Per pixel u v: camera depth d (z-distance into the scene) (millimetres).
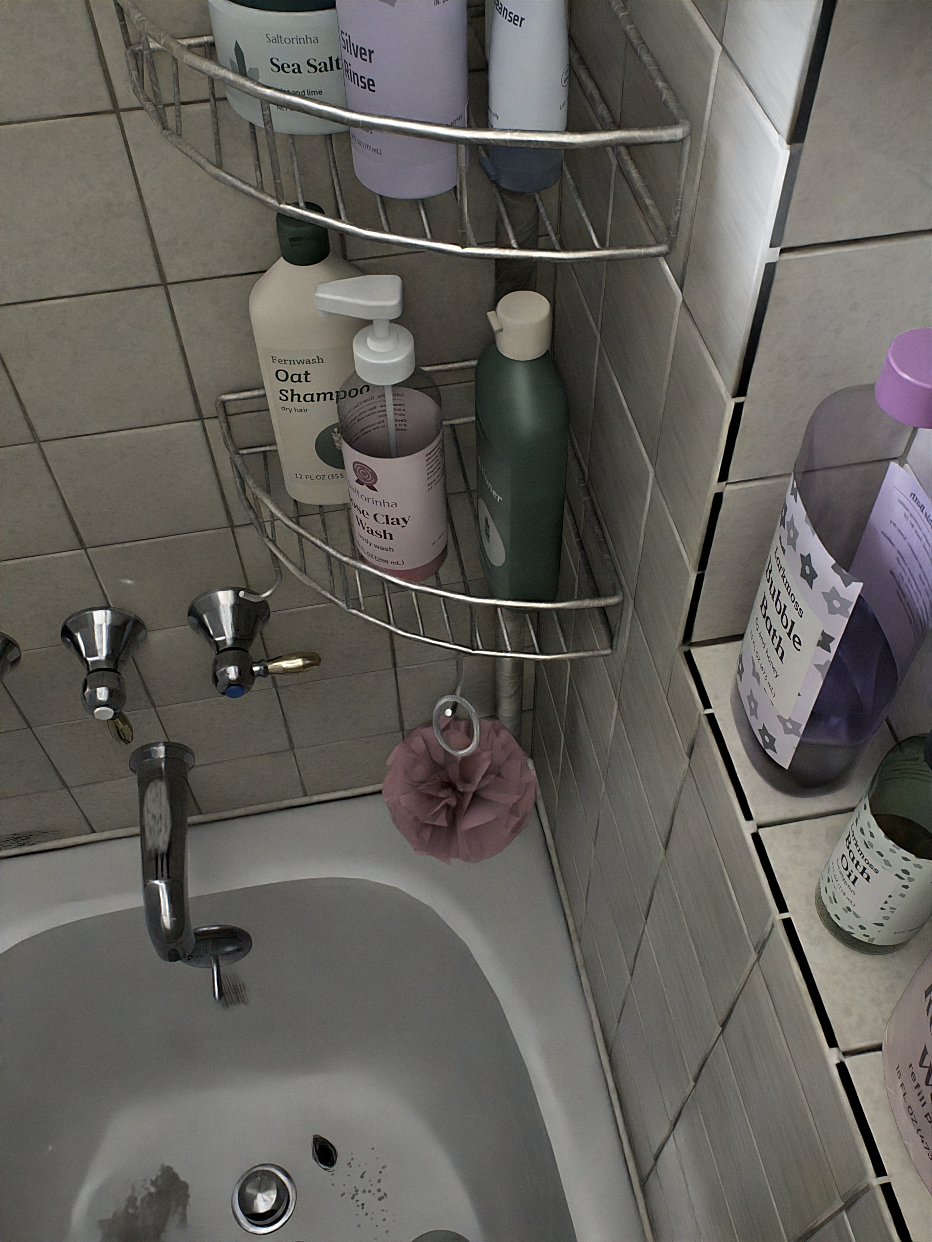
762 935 535
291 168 651
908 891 445
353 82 452
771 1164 580
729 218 434
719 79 422
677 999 731
